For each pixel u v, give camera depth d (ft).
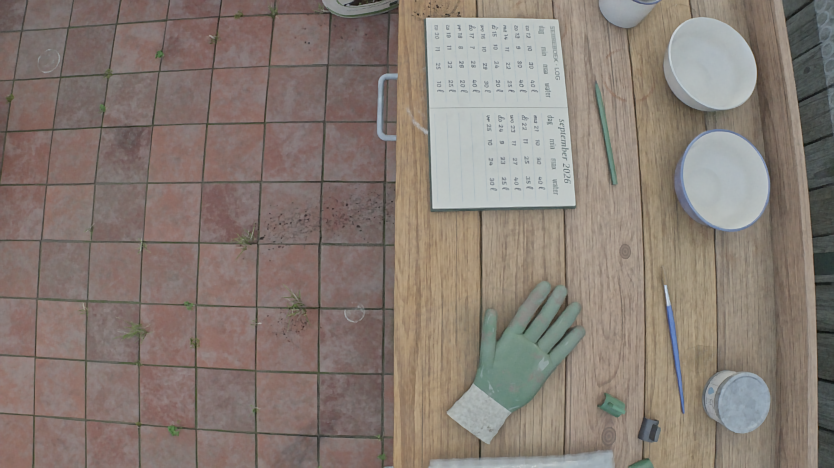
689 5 2.431
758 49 2.346
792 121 2.130
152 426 4.886
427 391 2.187
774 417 2.201
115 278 5.041
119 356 4.956
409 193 2.280
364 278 5.104
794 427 2.063
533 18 2.389
